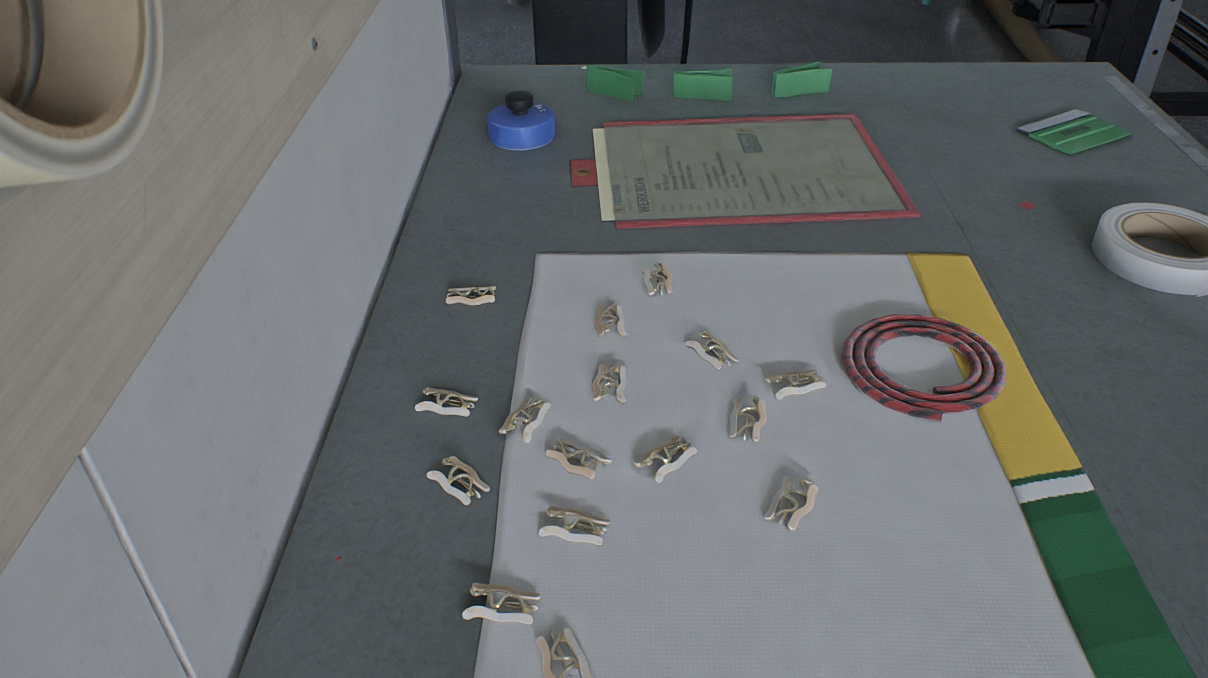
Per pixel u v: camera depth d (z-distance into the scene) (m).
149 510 0.431
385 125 0.858
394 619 0.540
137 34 0.227
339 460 0.645
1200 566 0.561
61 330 0.324
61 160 0.194
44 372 0.314
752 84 1.168
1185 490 0.611
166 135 0.398
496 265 0.841
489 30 3.944
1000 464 0.631
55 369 0.320
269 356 0.578
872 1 4.182
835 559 0.569
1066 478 0.619
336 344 0.713
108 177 0.353
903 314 0.756
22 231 0.303
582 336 0.753
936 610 0.538
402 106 0.924
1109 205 0.912
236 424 0.529
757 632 0.528
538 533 0.589
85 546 0.380
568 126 1.076
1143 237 0.864
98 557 0.389
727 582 0.556
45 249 0.315
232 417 0.523
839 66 1.212
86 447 0.381
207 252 0.438
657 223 0.889
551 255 0.852
